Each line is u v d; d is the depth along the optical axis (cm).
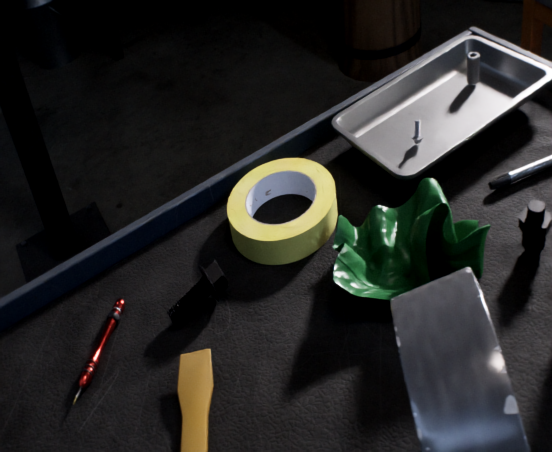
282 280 61.3
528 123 71.8
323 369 53.1
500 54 77.2
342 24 270.6
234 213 65.7
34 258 226.1
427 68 78.3
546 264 56.7
